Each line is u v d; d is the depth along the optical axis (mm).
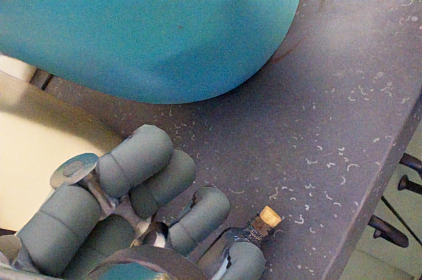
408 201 513
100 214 105
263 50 296
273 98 327
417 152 485
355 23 304
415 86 258
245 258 119
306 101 306
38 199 265
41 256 86
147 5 202
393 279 687
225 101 360
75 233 95
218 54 260
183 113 390
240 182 317
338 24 314
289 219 279
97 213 102
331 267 252
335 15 319
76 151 289
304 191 280
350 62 295
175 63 251
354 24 304
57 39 213
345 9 315
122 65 242
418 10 276
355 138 271
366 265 505
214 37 244
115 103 472
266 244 283
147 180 123
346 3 316
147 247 51
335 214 260
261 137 320
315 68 312
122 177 106
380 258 515
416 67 262
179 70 260
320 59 312
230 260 122
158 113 414
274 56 343
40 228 89
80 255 107
